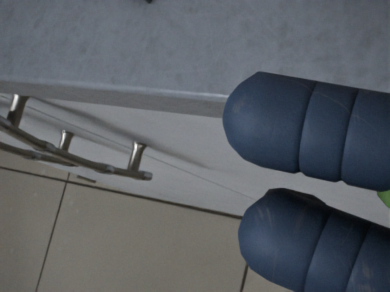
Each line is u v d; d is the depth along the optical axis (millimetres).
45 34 326
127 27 298
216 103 268
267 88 103
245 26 264
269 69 253
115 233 1388
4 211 1578
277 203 107
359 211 673
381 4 236
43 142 502
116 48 298
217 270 1241
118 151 687
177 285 1278
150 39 289
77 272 1415
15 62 332
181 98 275
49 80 317
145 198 1372
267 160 105
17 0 344
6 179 1602
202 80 269
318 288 103
